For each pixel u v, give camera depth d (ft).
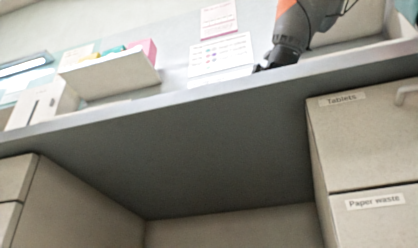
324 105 1.583
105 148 2.084
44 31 6.980
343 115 1.519
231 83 1.655
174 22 5.494
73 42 6.261
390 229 1.180
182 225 3.225
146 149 2.102
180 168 2.340
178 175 2.439
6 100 5.791
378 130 1.420
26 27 7.430
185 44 5.038
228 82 1.666
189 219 3.238
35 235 1.955
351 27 3.859
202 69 4.565
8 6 8.231
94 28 6.312
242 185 2.614
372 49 1.496
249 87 1.601
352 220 1.242
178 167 2.326
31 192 1.992
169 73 4.756
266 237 2.900
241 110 1.759
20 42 7.066
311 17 2.443
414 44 1.437
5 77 6.322
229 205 3.001
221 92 1.641
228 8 5.223
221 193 2.751
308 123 1.698
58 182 2.241
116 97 4.826
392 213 1.209
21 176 1.982
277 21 2.561
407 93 1.478
